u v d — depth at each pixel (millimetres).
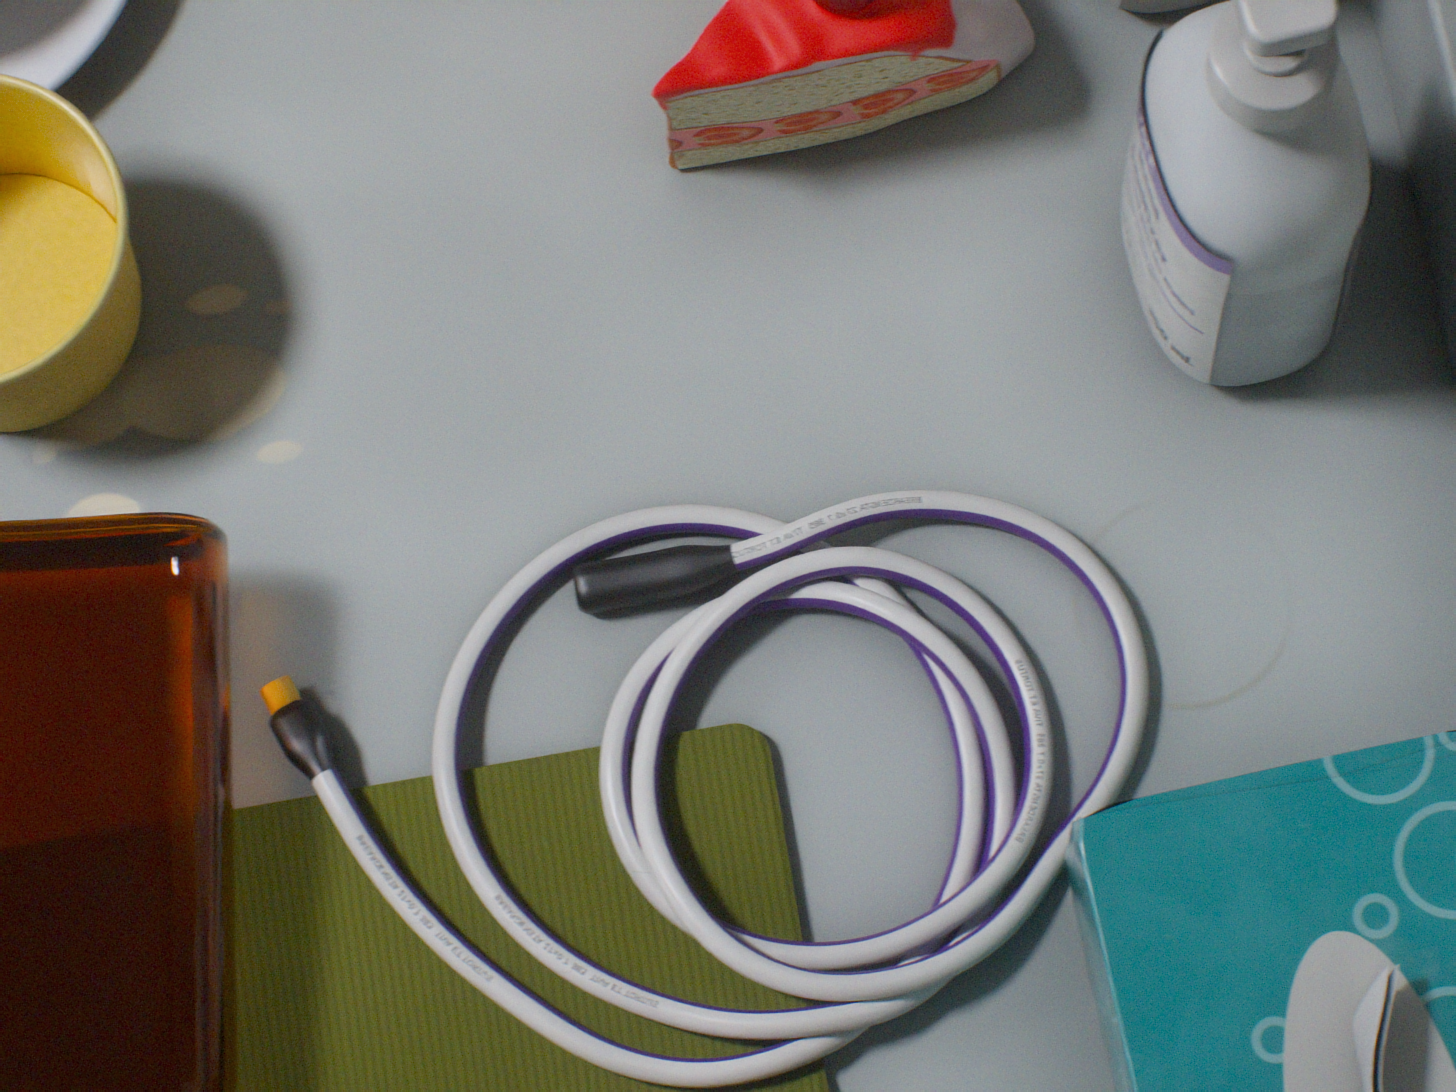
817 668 1045
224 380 1076
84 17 1091
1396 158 1074
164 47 1104
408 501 1064
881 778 1036
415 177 1089
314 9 1105
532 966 1024
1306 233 953
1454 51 996
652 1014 1011
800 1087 1011
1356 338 1061
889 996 1003
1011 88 1086
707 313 1074
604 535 1051
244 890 1034
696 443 1064
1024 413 1061
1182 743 1034
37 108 1044
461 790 1031
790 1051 1005
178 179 1093
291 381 1076
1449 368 1057
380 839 1035
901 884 1028
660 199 1083
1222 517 1050
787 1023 1002
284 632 1057
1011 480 1056
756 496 1059
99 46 1106
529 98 1094
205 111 1098
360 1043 1021
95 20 1088
